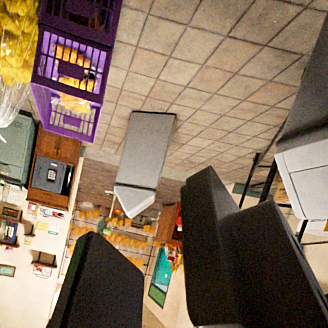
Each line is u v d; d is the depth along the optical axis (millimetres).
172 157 2938
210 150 2562
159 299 6833
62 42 1206
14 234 3180
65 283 70
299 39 1260
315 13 1138
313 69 883
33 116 2720
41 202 2820
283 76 1486
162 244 5925
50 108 1656
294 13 1150
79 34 1150
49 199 2836
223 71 1516
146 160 2071
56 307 65
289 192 952
